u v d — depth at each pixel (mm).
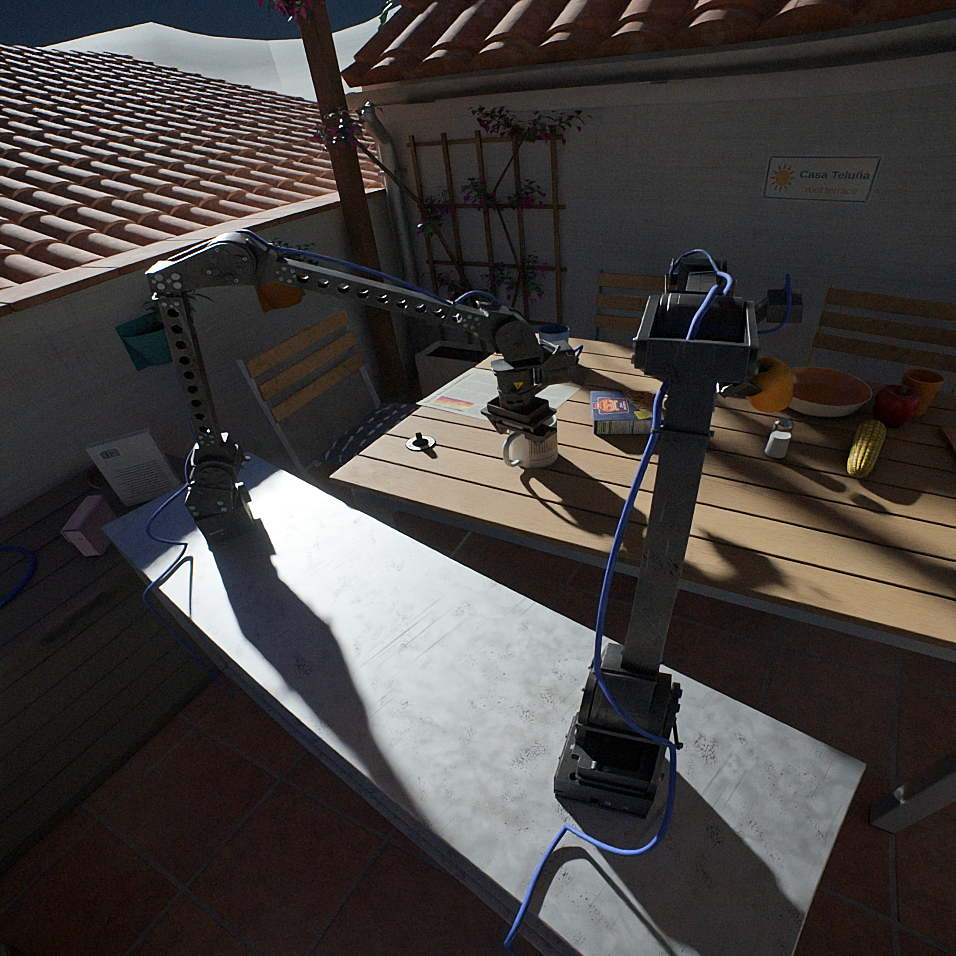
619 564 894
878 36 1183
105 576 1160
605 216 1931
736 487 945
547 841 541
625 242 1964
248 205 3266
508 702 686
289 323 2081
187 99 5312
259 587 885
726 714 641
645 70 1425
